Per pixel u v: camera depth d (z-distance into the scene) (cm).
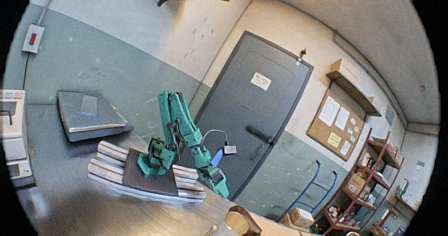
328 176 128.1
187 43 97.8
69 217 8.3
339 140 124.8
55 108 25.8
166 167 32.7
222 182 33.1
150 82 85.2
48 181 9.1
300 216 99.6
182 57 102.9
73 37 24.7
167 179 36.1
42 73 16.4
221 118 156.3
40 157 10.2
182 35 87.0
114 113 45.8
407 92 56.1
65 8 13.7
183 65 110.5
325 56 128.8
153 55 74.4
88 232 9.5
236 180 153.1
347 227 79.2
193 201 37.7
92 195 18.2
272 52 142.9
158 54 77.8
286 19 138.1
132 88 72.4
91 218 13.0
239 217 30.7
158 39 70.2
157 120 117.4
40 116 16.4
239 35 151.6
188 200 36.7
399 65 53.2
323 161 130.8
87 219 12.0
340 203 119.6
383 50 69.0
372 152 109.0
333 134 127.0
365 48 97.7
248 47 148.5
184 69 115.3
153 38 66.3
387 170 93.0
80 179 18.7
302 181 136.4
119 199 23.3
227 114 154.8
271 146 144.2
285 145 142.0
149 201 29.0
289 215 115.3
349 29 98.0
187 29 87.5
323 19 119.4
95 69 43.0
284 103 141.3
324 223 123.5
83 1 19.3
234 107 153.1
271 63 143.6
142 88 80.8
